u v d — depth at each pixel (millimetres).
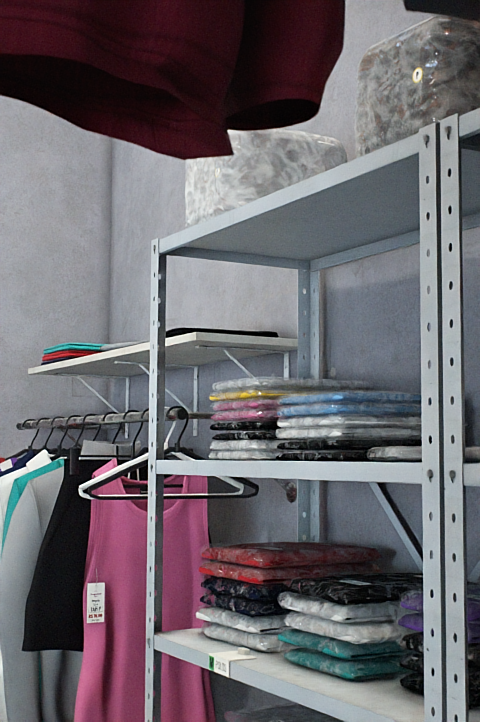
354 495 2291
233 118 738
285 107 744
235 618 2009
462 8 528
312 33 660
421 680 1608
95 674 2319
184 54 603
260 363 2669
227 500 2783
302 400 1891
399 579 1859
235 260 2329
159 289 2234
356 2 2379
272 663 1843
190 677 2444
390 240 2167
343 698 1578
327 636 1753
